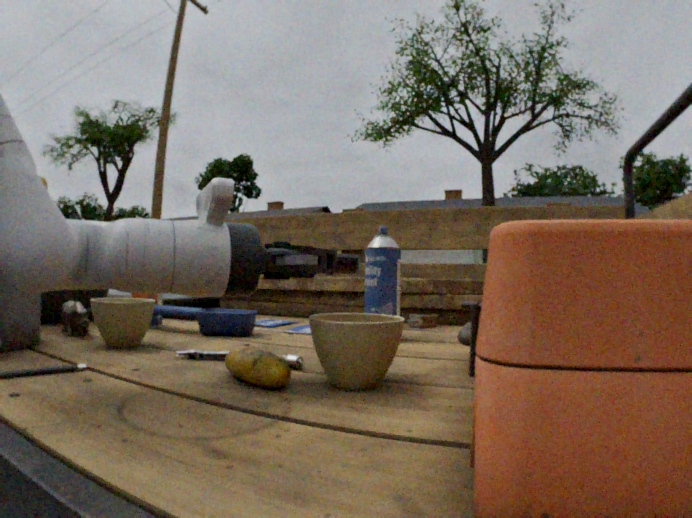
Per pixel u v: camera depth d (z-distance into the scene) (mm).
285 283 1073
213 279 342
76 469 181
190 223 342
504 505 138
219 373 417
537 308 135
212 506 161
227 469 200
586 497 124
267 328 818
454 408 314
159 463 198
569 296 131
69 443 203
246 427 267
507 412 139
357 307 1032
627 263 124
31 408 247
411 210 1260
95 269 323
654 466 113
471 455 190
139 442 222
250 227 373
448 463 214
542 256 137
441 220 1222
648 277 120
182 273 326
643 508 114
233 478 191
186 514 152
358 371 360
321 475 200
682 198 665
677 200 689
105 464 186
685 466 108
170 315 711
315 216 1389
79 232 319
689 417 108
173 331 727
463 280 921
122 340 507
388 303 676
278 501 171
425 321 885
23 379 314
